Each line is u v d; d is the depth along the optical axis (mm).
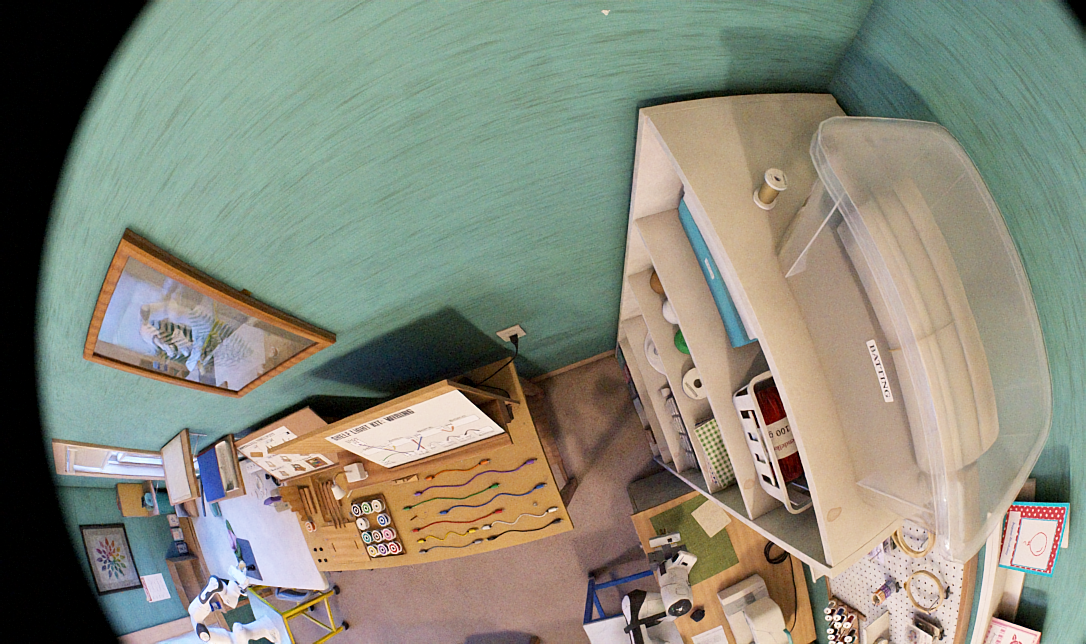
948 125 256
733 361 621
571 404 2061
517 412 1264
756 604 969
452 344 1060
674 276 651
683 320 635
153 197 120
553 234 702
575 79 358
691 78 401
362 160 334
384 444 810
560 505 1200
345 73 213
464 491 1205
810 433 333
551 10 250
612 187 616
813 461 327
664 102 440
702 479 1032
